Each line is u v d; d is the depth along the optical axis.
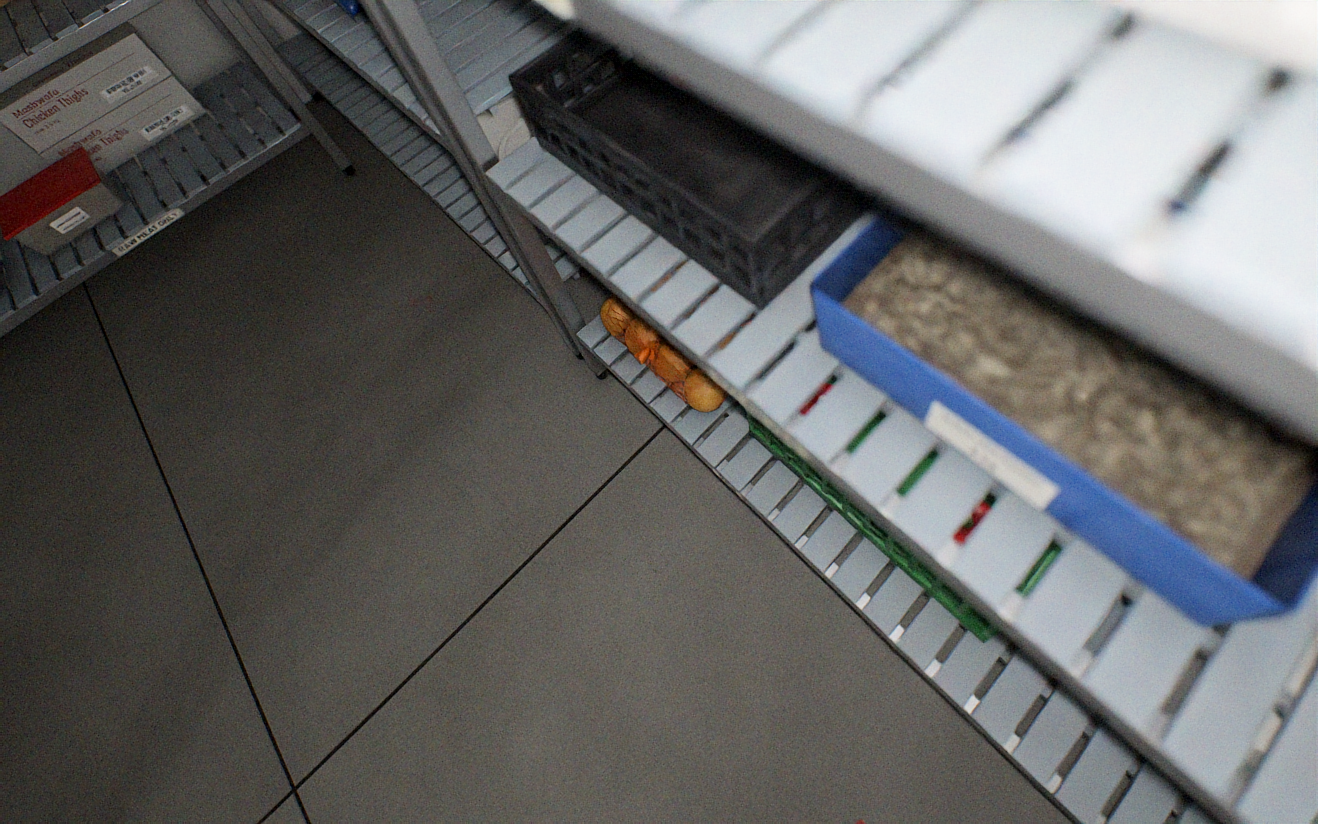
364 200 1.911
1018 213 0.242
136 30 1.857
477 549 1.281
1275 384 0.209
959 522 0.555
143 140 1.842
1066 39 0.263
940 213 0.273
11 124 1.634
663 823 0.999
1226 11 0.240
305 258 1.819
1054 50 0.261
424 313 1.635
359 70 1.143
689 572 1.188
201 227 1.969
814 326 1.421
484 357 1.529
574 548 1.248
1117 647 0.490
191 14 1.922
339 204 1.920
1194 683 0.475
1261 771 0.435
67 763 1.191
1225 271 0.198
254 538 1.378
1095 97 0.244
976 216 0.259
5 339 1.849
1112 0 0.268
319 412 1.525
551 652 1.156
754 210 0.773
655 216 0.766
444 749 1.104
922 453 0.591
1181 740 0.453
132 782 1.156
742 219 0.768
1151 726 0.470
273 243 1.875
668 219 0.789
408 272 1.722
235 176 1.770
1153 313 0.226
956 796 0.957
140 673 1.263
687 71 0.348
